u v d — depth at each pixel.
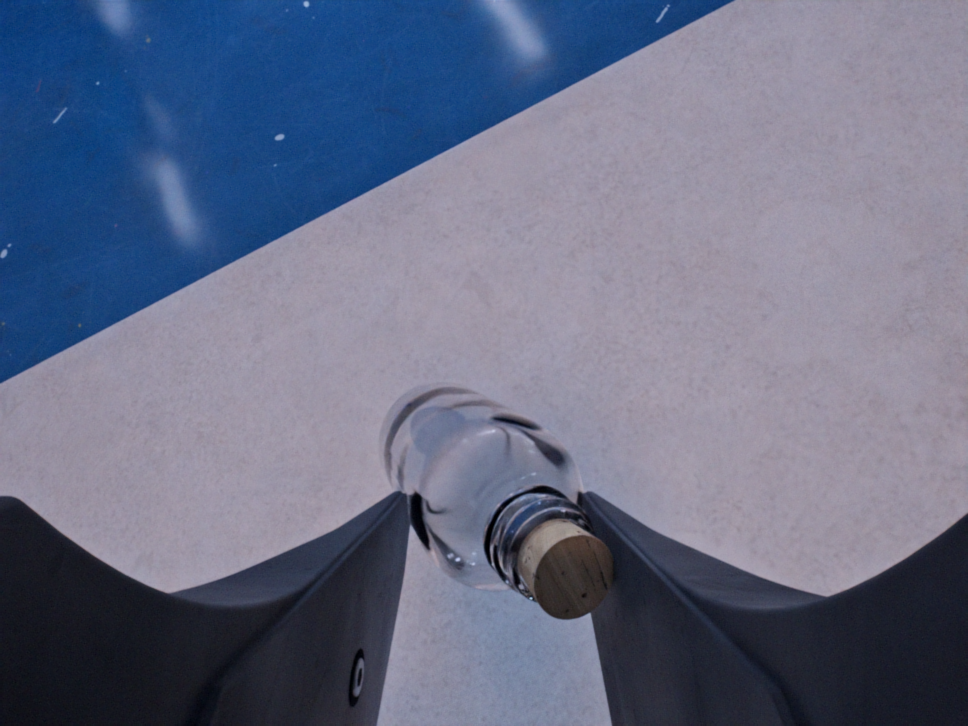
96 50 1.617
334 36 1.481
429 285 0.370
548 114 0.387
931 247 0.323
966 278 0.316
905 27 0.359
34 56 1.654
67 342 1.385
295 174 1.394
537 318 0.352
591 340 0.344
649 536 0.098
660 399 0.328
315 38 1.490
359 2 1.495
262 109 1.462
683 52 0.381
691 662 0.069
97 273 1.421
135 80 1.562
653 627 0.083
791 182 0.346
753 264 0.339
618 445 0.325
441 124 1.358
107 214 1.462
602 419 0.331
